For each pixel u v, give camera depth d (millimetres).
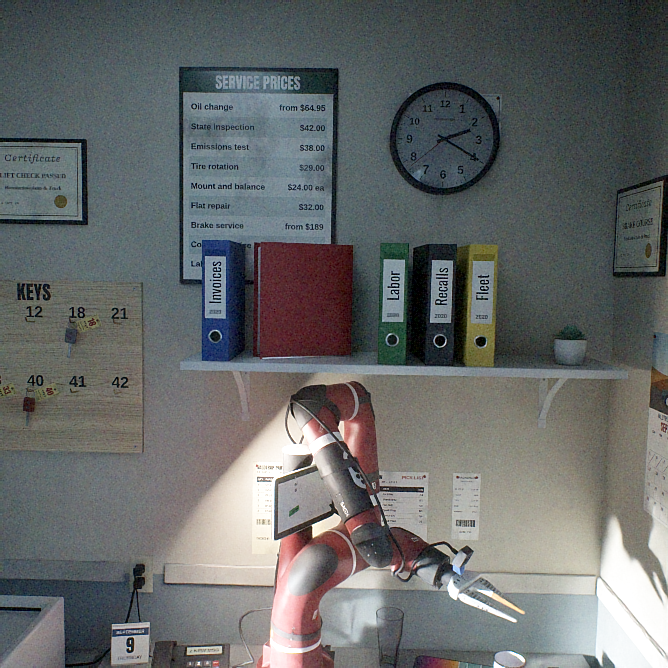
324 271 1829
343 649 2063
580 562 2041
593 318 1979
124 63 1949
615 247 1940
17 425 2027
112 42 1945
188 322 2007
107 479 2053
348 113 1946
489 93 1933
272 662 1832
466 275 1728
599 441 2009
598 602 2049
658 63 1718
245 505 2050
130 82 1953
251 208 1963
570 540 2036
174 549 2067
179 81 1938
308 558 1758
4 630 1818
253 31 1933
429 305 1704
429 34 1923
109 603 2086
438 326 1710
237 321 1847
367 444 1897
